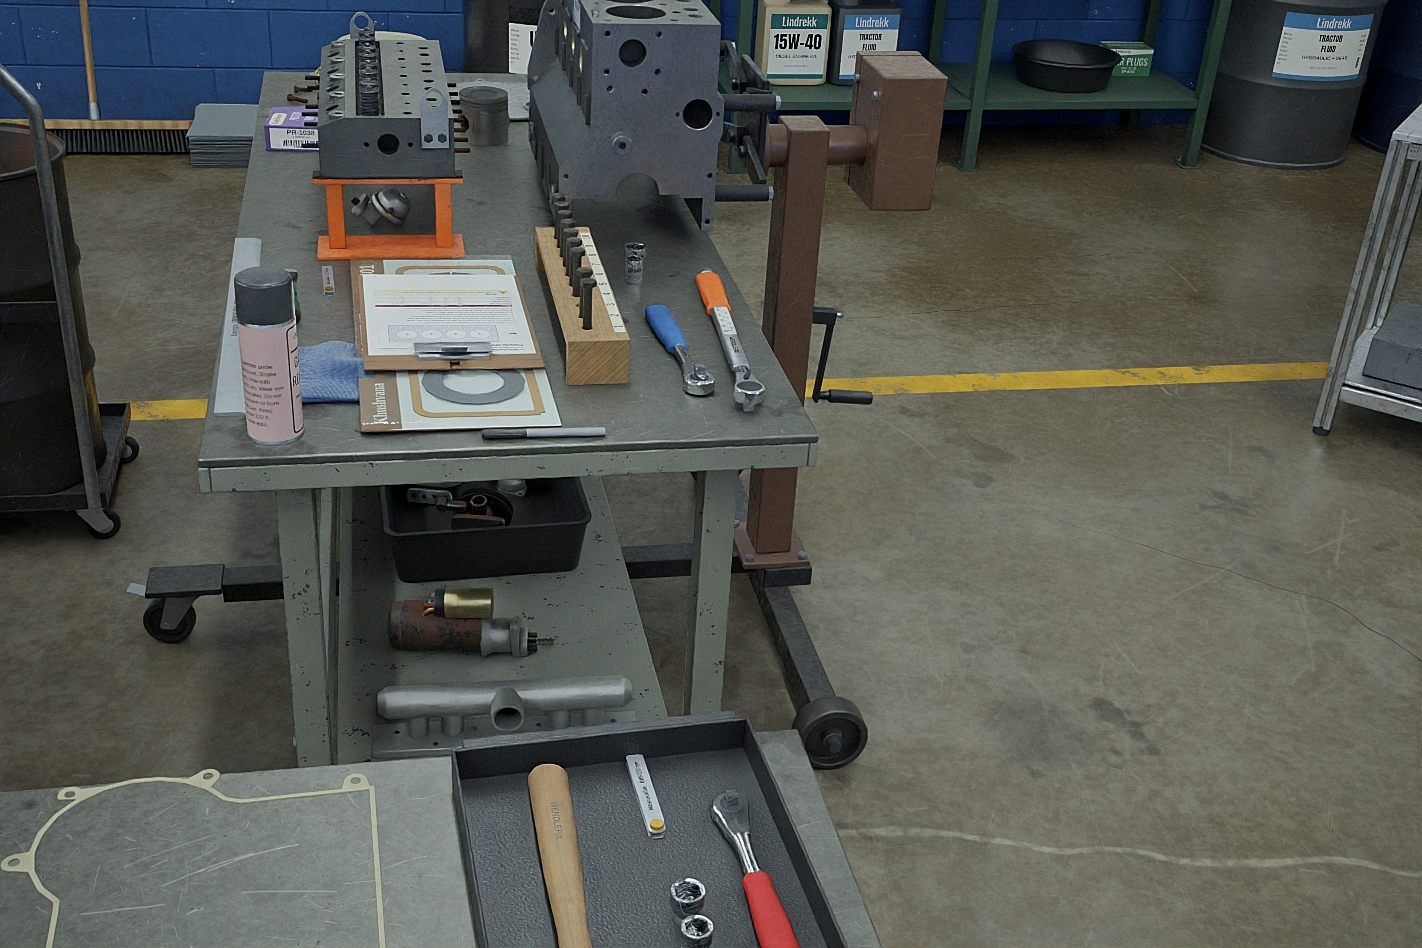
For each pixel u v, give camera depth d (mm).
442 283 2286
